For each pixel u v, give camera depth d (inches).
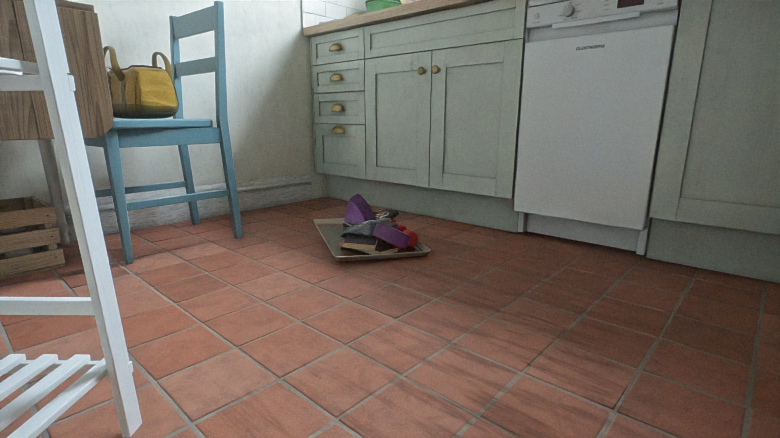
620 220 54.04
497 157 64.39
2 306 22.37
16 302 22.29
